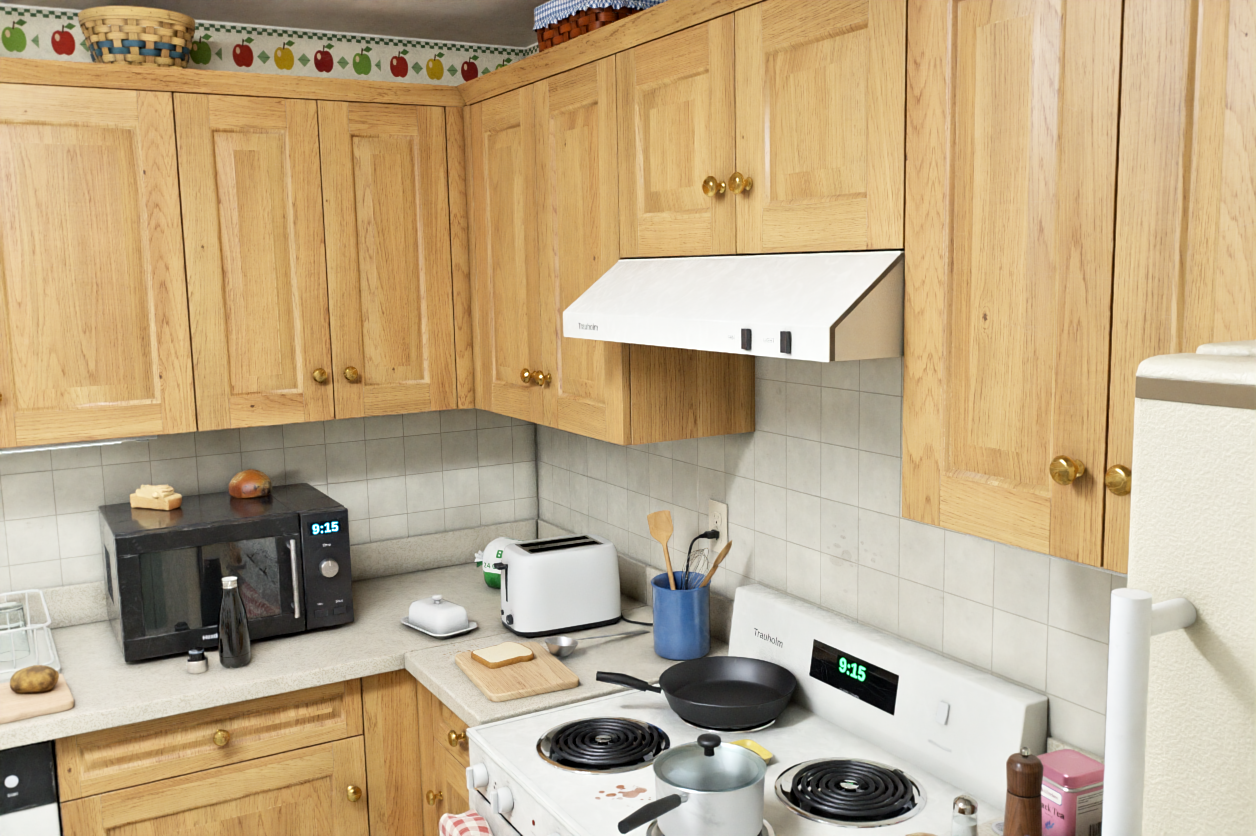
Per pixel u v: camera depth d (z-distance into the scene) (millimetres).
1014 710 1723
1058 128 1266
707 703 2135
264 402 2583
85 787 2218
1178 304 1153
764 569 2357
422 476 3128
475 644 2519
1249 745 654
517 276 2553
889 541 2017
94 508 2719
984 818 1713
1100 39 1201
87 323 2384
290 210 2567
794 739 2011
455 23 2823
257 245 2539
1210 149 1111
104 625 2713
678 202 1956
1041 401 1318
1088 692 1670
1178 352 1159
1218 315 1115
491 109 2595
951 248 1418
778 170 1703
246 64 2789
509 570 2572
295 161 2559
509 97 2505
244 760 2377
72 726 2157
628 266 2077
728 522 2458
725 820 1592
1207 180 1116
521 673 2288
